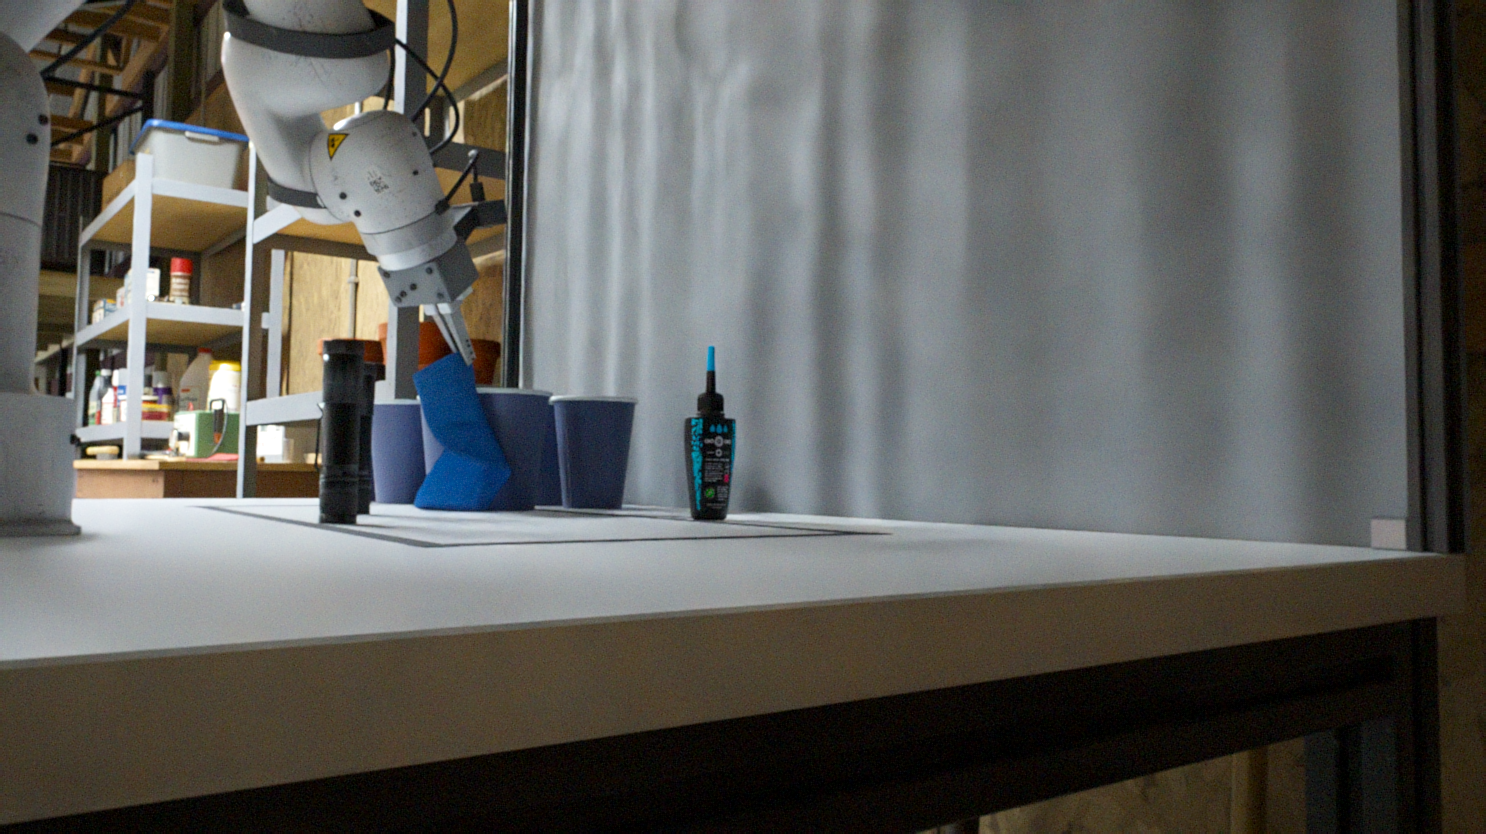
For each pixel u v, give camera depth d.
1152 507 0.741
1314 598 0.492
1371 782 0.562
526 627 0.272
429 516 0.897
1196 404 0.723
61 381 7.186
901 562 0.476
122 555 0.464
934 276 0.915
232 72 0.853
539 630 0.274
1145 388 0.750
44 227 5.219
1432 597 0.559
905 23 0.964
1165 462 0.736
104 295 5.289
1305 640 0.505
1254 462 0.688
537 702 0.273
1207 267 0.723
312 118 0.922
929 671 0.351
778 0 1.113
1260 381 0.686
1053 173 0.828
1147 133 0.758
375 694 0.250
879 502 0.954
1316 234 0.660
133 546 0.517
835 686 0.328
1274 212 0.682
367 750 0.248
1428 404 0.588
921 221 0.934
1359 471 0.638
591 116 1.417
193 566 0.416
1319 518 0.650
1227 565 0.481
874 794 0.349
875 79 0.983
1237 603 0.456
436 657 0.258
